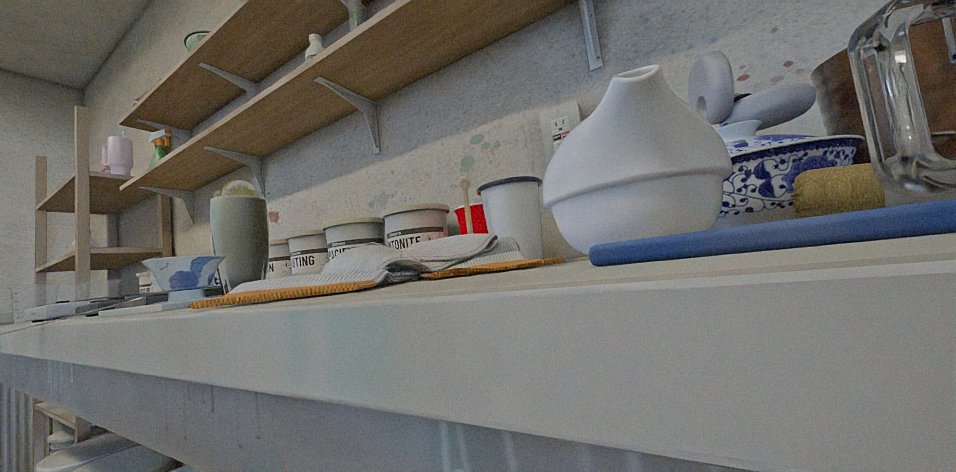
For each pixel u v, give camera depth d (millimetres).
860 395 52
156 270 423
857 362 53
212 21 1483
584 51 656
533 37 711
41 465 1038
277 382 133
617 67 625
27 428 2081
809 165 244
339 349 114
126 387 361
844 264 54
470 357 88
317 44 887
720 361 61
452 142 811
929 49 241
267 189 1227
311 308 123
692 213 182
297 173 1134
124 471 939
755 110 289
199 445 272
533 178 395
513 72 733
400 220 675
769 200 253
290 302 141
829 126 301
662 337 66
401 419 164
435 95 842
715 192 187
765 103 284
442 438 151
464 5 642
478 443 142
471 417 87
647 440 67
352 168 994
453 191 806
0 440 1993
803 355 56
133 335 215
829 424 54
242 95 1335
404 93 895
